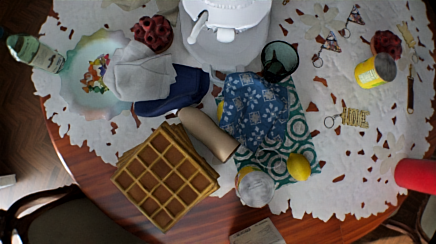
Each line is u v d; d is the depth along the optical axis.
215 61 0.623
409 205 1.365
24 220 0.528
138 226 0.610
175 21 0.641
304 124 0.620
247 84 0.585
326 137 0.622
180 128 0.556
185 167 0.519
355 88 0.630
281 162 0.615
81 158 0.622
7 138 1.406
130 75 0.579
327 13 0.645
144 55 0.592
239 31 0.636
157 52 0.625
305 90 0.630
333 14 0.645
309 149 0.616
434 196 0.750
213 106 0.628
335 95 0.629
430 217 0.709
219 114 0.576
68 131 0.626
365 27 0.643
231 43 0.634
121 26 0.644
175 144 0.516
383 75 0.531
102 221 0.693
